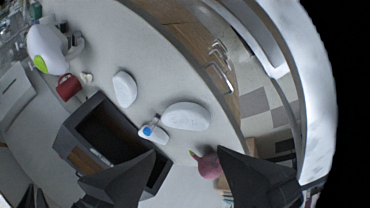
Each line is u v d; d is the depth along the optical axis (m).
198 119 0.169
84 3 0.124
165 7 0.296
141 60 0.182
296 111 0.472
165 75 0.180
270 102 0.683
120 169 0.074
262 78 0.625
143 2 0.223
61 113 0.522
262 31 0.292
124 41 0.167
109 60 0.221
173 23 0.262
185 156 0.354
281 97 0.353
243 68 0.697
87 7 0.131
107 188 0.053
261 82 0.653
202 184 0.953
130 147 0.607
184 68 0.153
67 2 0.126
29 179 0.289
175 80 0.177
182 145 0.312
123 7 0.117
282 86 0.509
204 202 0.907
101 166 0.296
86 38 0.201
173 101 0.213
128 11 0.120
